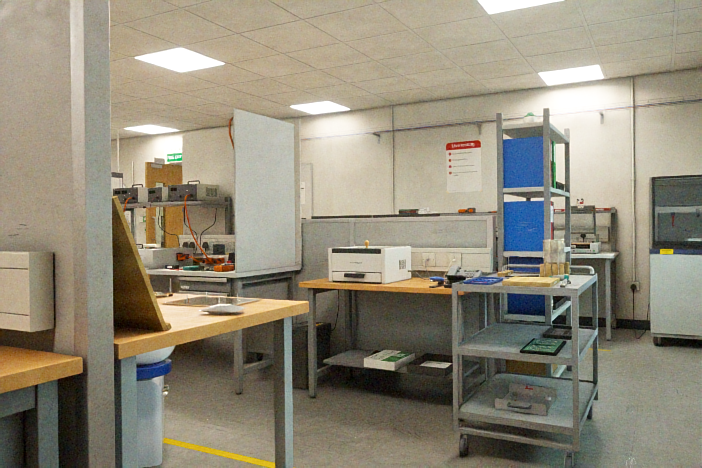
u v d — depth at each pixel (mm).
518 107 6452
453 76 5827
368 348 4099
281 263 4134
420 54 5067
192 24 4259
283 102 6946
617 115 5971
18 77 1183
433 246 3858
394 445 2851
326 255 4259
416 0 3854
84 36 1081
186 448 2843
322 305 4279
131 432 1205
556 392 2929
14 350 1137
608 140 6013
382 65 5391
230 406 3506
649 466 2569
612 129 5994
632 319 5919
